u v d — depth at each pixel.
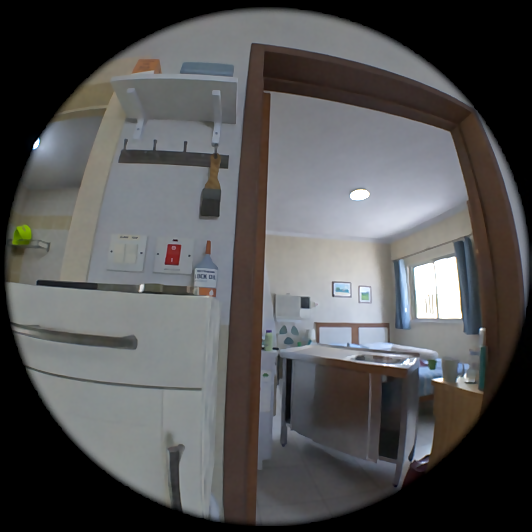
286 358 1.943
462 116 0.811
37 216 2.660
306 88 0.790
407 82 0.725
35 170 2.277
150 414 0.238
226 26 0.682
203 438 0.258
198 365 0.256
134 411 0.237
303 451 1.737
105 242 0.493
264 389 1.602
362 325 4.238
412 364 1.409
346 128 1.823
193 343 0.260
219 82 0.467
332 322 4.169
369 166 2.315
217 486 0.424
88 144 1.991
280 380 3.696
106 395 0.235
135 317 0.257
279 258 4.324
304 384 1.771
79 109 0.655
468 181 0.849
